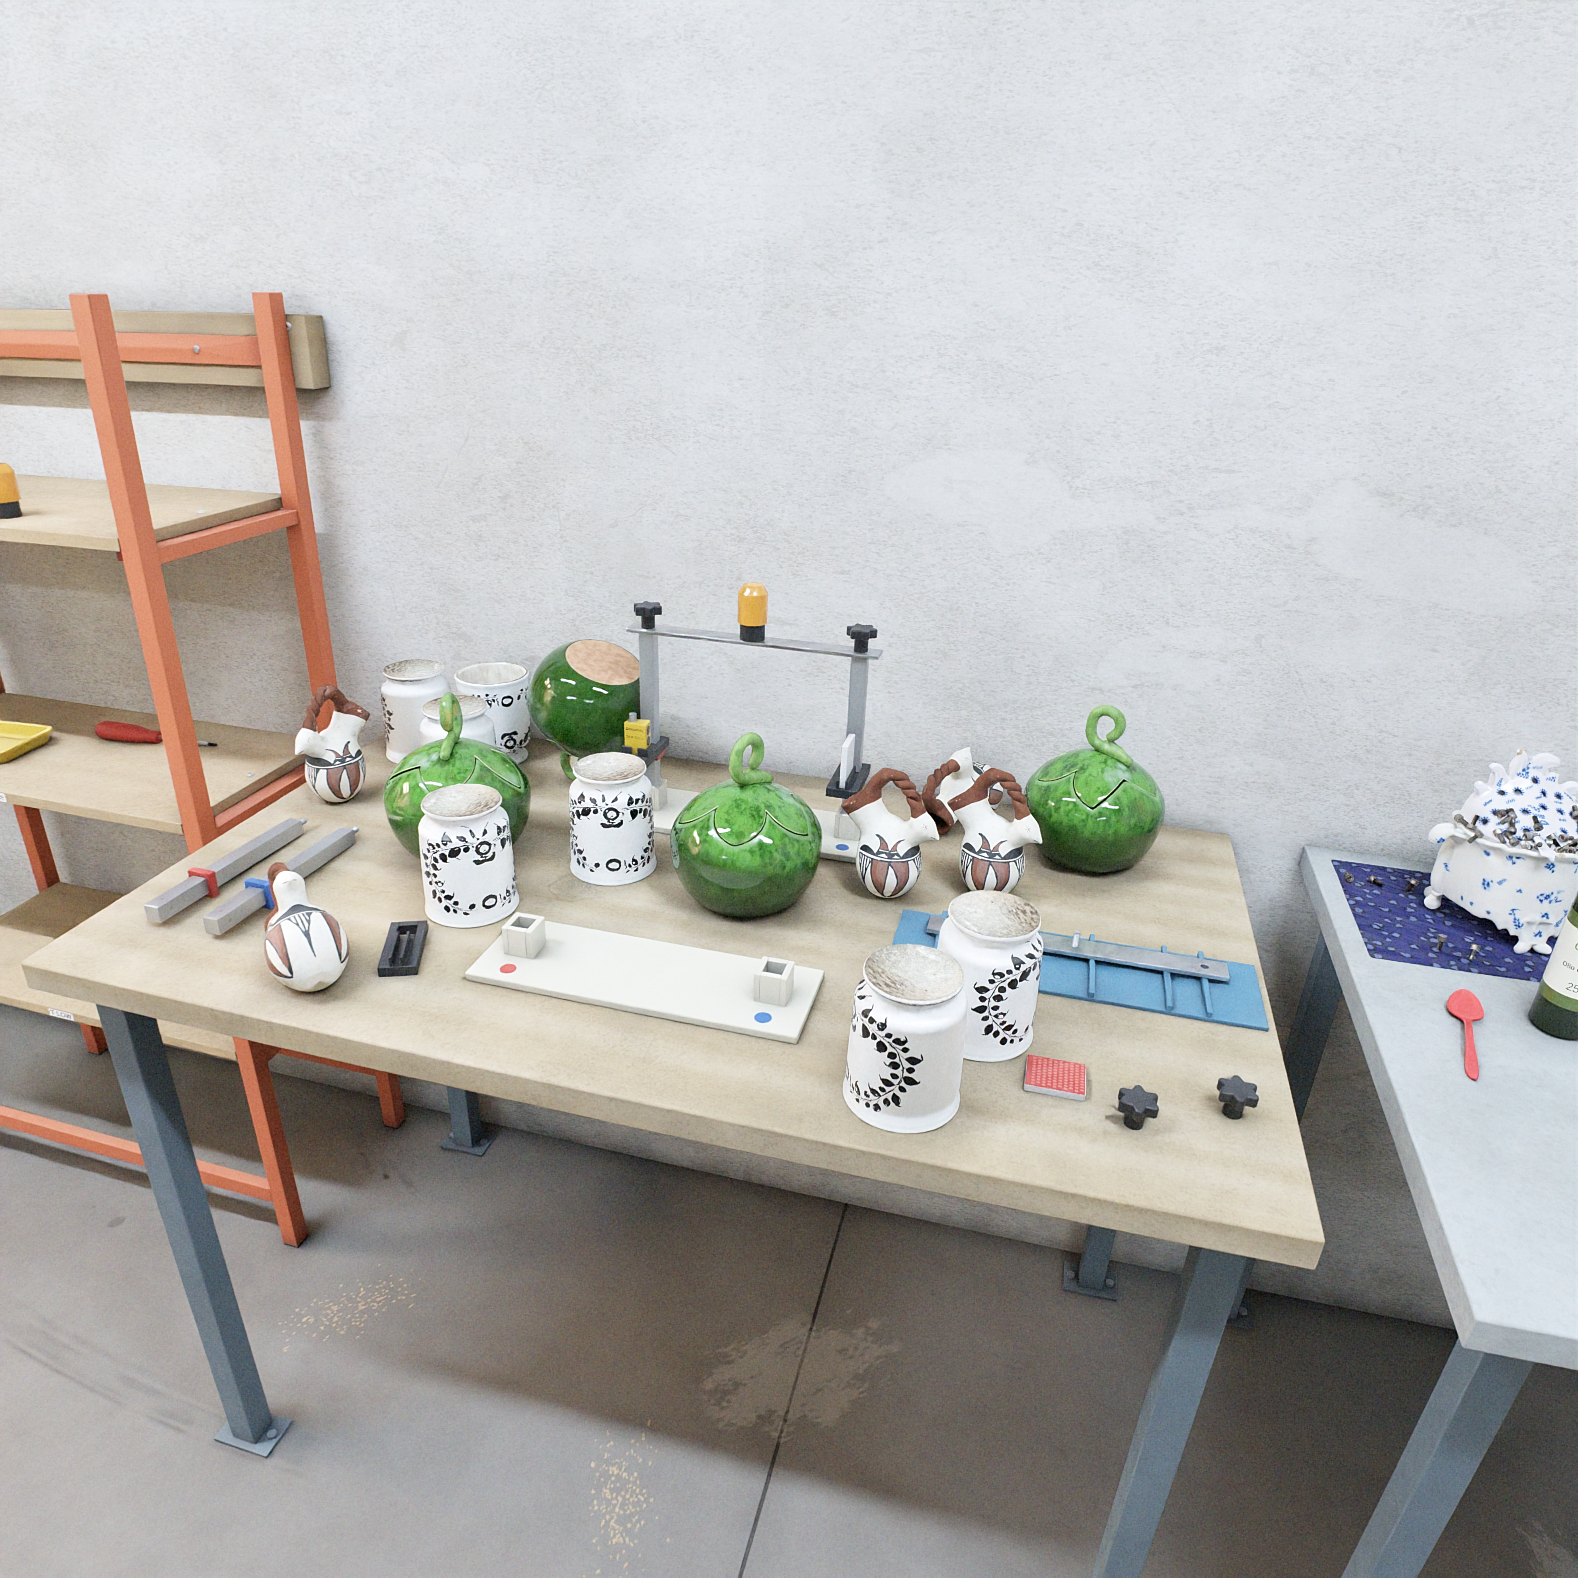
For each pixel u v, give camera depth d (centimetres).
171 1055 227.3
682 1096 98.1
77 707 187.0
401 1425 155.3
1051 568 142.0
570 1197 196.7
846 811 128.7
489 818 120.2
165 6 140.2
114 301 160.2
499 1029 105.9
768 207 132.5
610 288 141.4
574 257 140.8
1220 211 120.6
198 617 180.6
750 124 129.1
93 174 152.6
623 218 137.3
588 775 128.6
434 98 136.8
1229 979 117.2
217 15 139.0
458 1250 184.7
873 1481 150.6
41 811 210.1
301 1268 179.6
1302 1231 85.8
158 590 135.2
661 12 126.4
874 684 155.0
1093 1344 172.1
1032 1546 142.9
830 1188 197.4
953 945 101.9
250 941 117.9
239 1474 147.3
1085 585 141.8
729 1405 160.6
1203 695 143.7
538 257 142.0
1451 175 113.6
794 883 122.5
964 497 141.1
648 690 142.0
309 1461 149.6
